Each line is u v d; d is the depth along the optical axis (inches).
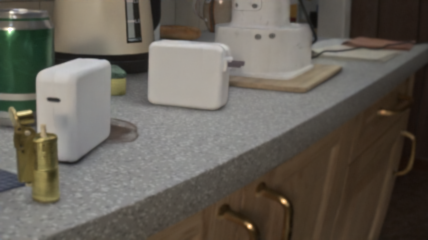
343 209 31.49
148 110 21.46
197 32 47.16
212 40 47.51
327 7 96.35
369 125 34.06
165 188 12.76
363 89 25.05
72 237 10.37
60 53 30.94
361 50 38.38
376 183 38.42
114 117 20.26
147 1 31.93
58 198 11.78
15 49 18.04
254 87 25.74
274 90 25.25
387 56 34.81
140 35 30.95
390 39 92.59
